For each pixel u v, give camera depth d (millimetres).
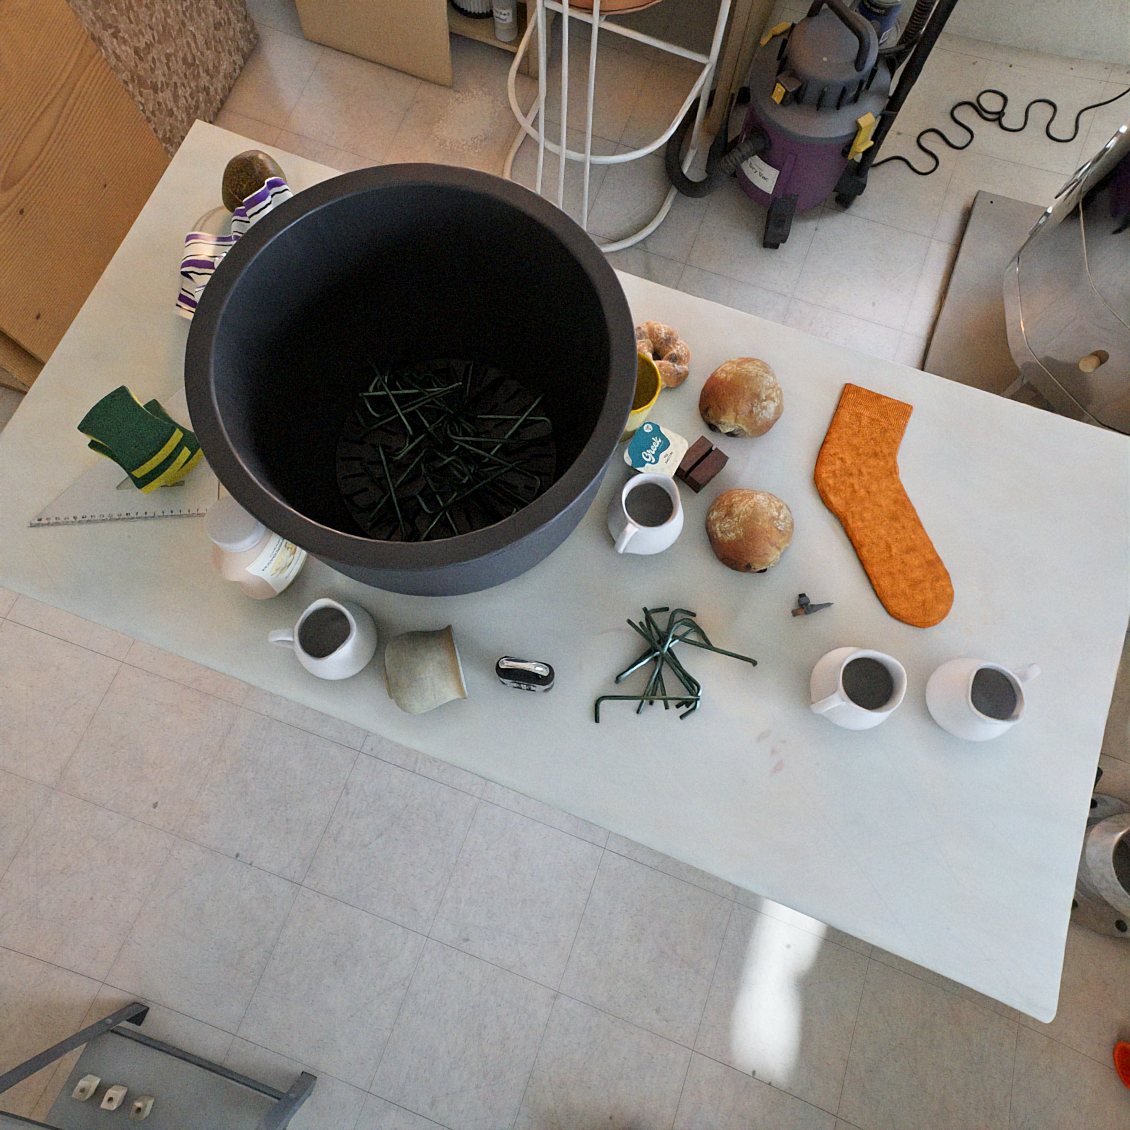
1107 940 1894
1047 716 966
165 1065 1680
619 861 1928
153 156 2167
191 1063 1691
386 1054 1824
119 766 1985
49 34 1823
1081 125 2476
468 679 974
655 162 2451
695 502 1035
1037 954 900
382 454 948
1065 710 968
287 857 1930
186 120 2367
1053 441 1058
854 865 921
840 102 1986
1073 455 1053
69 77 1886
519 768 947
